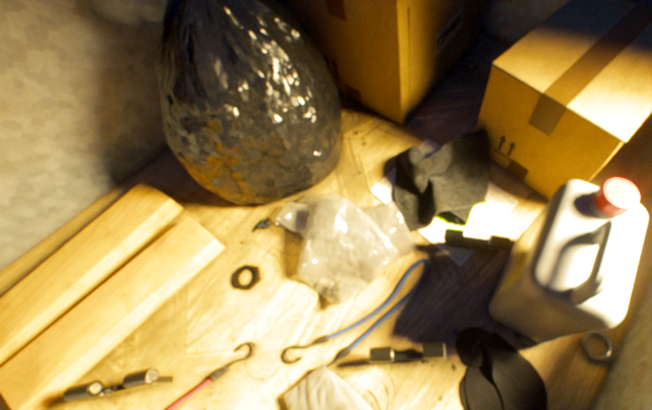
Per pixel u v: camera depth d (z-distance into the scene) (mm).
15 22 430
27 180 532
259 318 537
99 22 495
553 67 502
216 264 577
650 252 589
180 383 496
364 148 687
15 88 463
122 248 558
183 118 445
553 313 379
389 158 676
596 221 372
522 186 648
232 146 474
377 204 630
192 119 443
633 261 353
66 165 563
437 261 581
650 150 688
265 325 532
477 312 543
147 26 544
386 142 694
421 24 563
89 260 538
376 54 585
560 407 484
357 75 664
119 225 566
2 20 420
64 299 519
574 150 510
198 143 467
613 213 360
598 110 464
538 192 642
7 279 564
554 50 519
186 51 404
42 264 535
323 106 551
